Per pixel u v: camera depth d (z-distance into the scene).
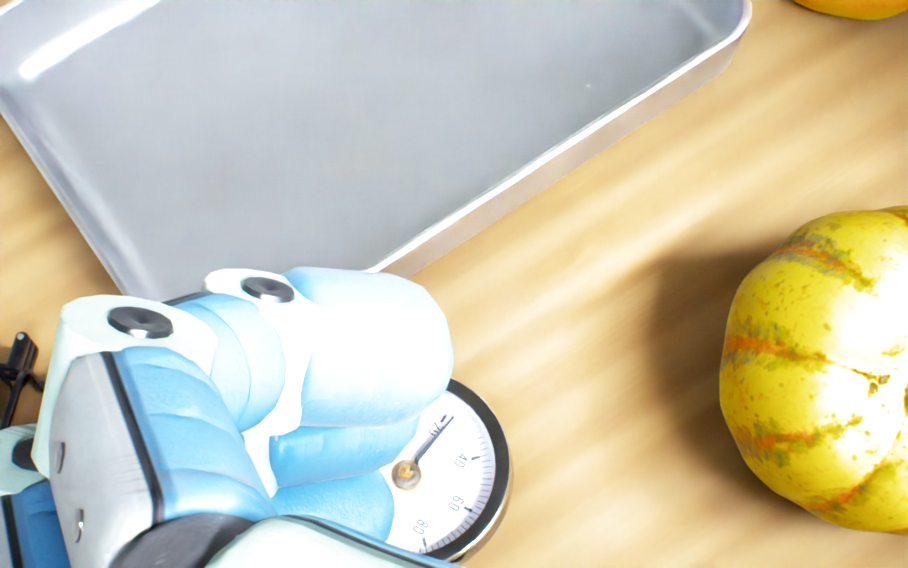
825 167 0.563
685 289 0.549
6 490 0.133
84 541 0.106
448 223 0.533
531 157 0.571
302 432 0.157
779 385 0.448
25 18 0.588
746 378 0.459
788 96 0.576
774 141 0.569
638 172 0.568
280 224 0.568
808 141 0.568
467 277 0.557
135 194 0.577
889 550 0.508
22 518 0.129
